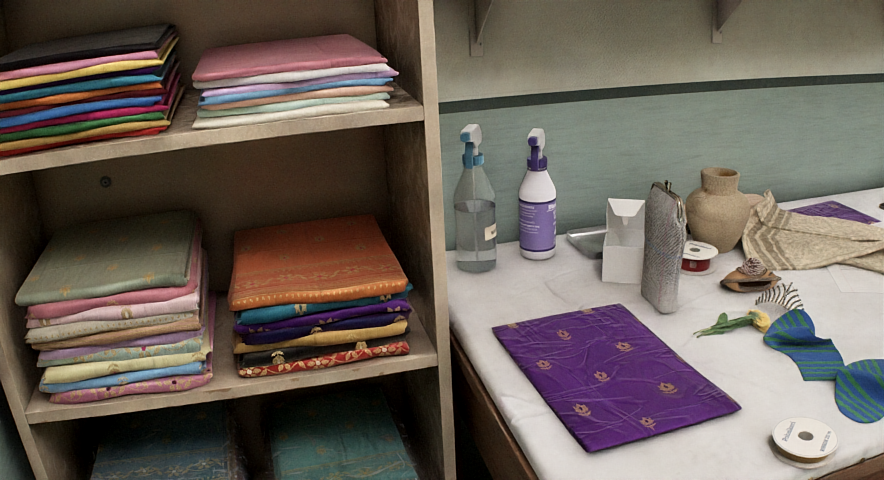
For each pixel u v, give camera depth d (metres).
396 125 1.117
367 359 1.045
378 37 1.167
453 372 1.212
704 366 0.940
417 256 1.095
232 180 1.211
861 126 1.494
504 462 0.979
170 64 1.050
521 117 1.300
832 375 0.887
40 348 0.922
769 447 0.775
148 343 0.960
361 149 1.246
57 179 1.137
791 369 0.914
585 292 1.158
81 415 0.951
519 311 1.112
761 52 1.372
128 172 1.163
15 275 0.984
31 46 0.986
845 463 0.755
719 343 0.990
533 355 0.982
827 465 0.747
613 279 1.183
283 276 1.037
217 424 1.178
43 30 1.054
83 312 0.916
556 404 0.876
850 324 1.006
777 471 0.737
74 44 0.923
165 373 0.975
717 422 0.827
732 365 0.936
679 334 1.021
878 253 1.197
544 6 1.242
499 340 1.036
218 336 1.122
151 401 0.969
